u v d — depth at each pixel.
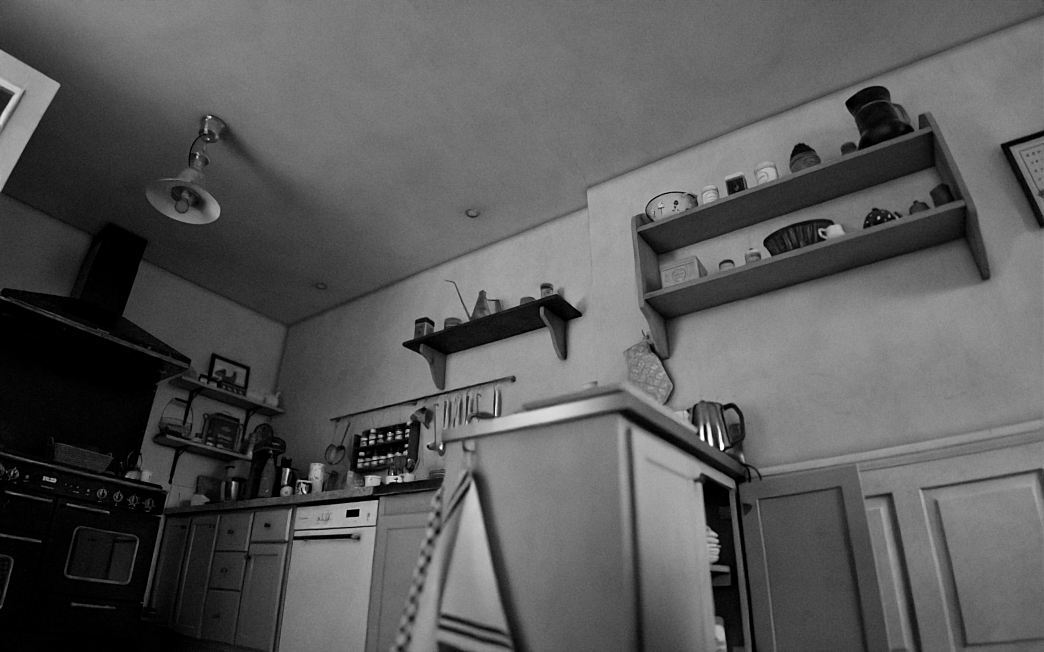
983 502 1.620
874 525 1.782
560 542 1.343
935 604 1.587
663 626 1.281
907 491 1.761
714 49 2.348
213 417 3.928
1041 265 1.774
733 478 2.097
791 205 2.377
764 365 2.239
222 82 2.514
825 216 2.324
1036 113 1.949
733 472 2.023
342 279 4.072
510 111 2.690
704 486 2.168
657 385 2.409
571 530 1.339
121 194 3.214
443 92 2.590
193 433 3.845
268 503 2.894
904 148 2.045
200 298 4.154
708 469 1.876
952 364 1.841
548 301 2.896
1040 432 1.586
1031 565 1.479
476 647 1.280
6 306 2.735
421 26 2.281
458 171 3.067
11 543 2.346
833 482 1.841
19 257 3.181
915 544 1.687
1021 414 1.660
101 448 3.315
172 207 2.585
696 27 2.257
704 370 2.380
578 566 1.292
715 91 2.549
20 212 3.237
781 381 2.175
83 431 3.253
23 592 2.326
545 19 2.249
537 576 1.340
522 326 3.147
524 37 2.326
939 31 2.182
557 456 1.443
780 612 1.801
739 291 2.344
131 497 2.859
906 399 1.889
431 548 1.542
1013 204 1.897
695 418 2.139
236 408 4.170
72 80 2.456
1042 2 2.001
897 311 2.017
